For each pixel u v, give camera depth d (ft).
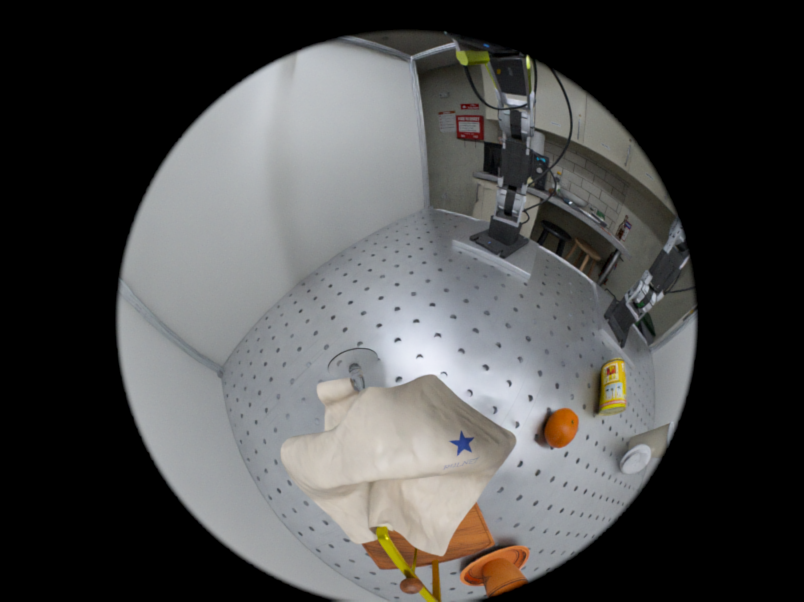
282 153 0.525
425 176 1.707
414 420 0.454
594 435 0.358
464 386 0.766
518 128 0.345
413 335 0.965
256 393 0.787
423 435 0.402
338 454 0.355
